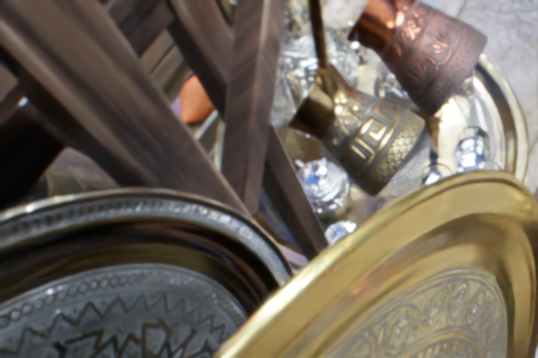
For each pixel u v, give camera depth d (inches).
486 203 12.92
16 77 9.10
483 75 47.88
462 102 47.22
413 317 12.41
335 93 16.87
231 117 15.44
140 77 10.81
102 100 10.24
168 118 11.93
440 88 19.08
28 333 10.78
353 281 8.76
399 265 10.75
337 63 39.06
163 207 12.16
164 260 12.98
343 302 8.77
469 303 15.55
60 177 22.84
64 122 10.71
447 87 19.03
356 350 10.53
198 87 56.73
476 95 47.51
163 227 12.38
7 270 9.99
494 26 74.52
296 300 7.49
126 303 12.48
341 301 8.70
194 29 15.49
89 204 10.68
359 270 8.80
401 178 44.71
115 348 12.62
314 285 7.75
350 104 17.19
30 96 10.20
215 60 16.70
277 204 25.35
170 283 13.37
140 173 11.95
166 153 12.32
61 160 28.23
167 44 56.65
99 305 11.91
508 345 21.33
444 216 11.06
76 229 10.66
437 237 11.44
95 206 10.80
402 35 18.63
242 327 6.80
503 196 13.76
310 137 45.02
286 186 23.85
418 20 18.63
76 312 11.50
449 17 19.20
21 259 10.06
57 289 11.00
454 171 45.16
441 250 12.54
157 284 13.05
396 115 17.60
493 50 73.31
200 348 14.97
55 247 10.52
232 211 13.85
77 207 10.50
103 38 9.73
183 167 13.02
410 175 44.83
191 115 57.26
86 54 9.57
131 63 10.48
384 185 17.78
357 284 8.95
